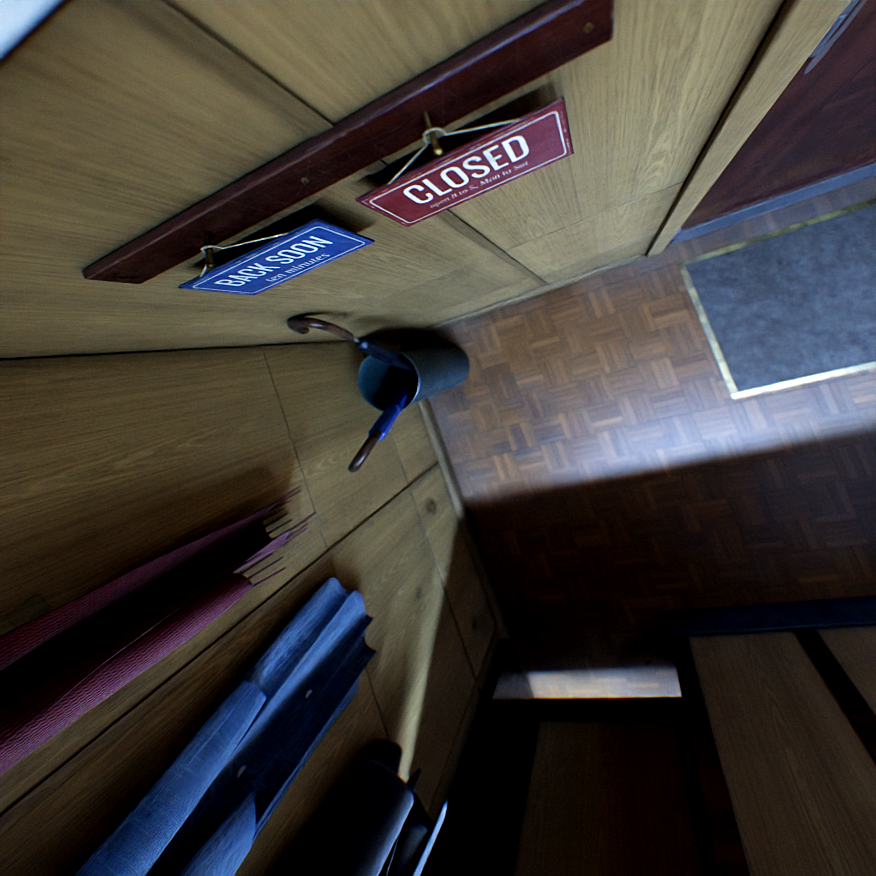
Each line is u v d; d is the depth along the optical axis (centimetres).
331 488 100.9
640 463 138.3
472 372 156.5
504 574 155.5
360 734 83.9
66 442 58.3
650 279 135.1
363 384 119.7
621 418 139.7
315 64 23.5
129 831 45.4
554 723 131.6
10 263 34.0
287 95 24.7
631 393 138.4
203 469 74.3
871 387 117.5
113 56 19.7
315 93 25.6
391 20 22.2
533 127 31.4
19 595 49.2
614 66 31.8
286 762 66.6
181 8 18.4
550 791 112.0
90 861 42.2
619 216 76.9
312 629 78.6
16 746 39.0
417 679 104.2
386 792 70.6
